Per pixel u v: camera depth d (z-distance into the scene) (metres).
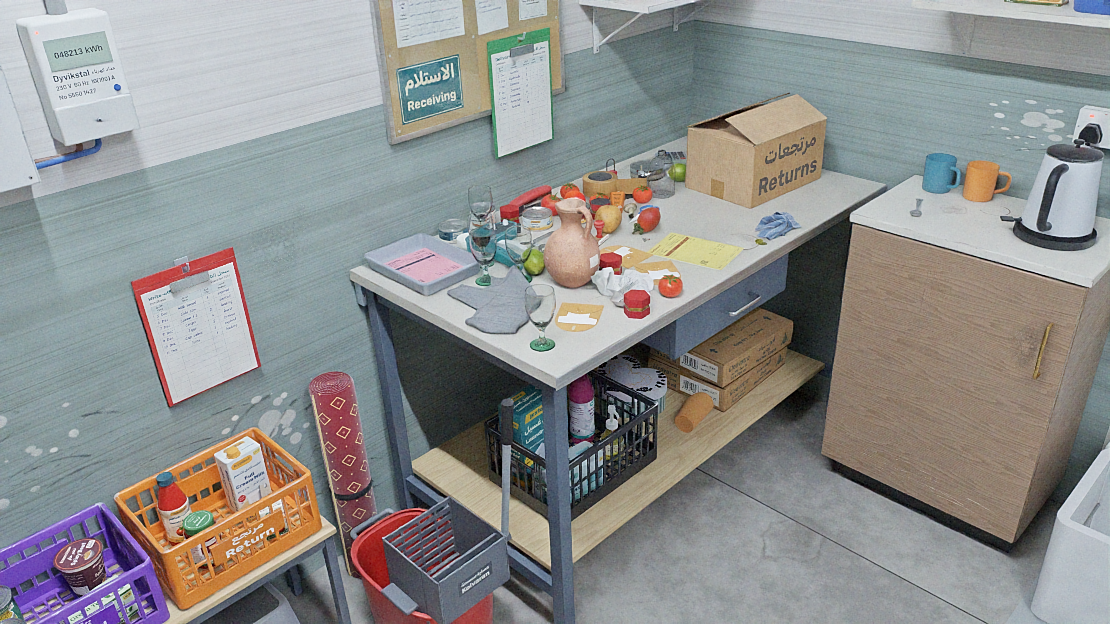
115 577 1.851
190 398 2.047
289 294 2.147
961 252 2.177
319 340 2.256
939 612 2.293
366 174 2.194
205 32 1.803
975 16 2.294
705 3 2.739
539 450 2.429
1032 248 2.114
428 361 2.557
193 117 1.841
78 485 1.921
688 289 2.082
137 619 1.840
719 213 2.474
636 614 2.325
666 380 2.722
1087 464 2.532
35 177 1.587
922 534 2.541
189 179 1.877
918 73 2.461
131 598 1.836
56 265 1.742
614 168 2.674
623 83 2.773
